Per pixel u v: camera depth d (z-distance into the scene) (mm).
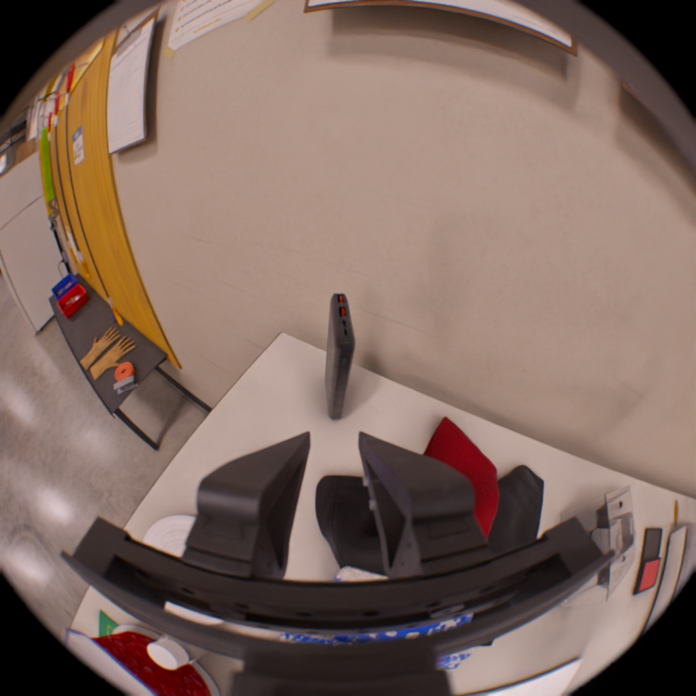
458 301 279
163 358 892
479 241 225
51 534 415
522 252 209
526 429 350
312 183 260
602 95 58
